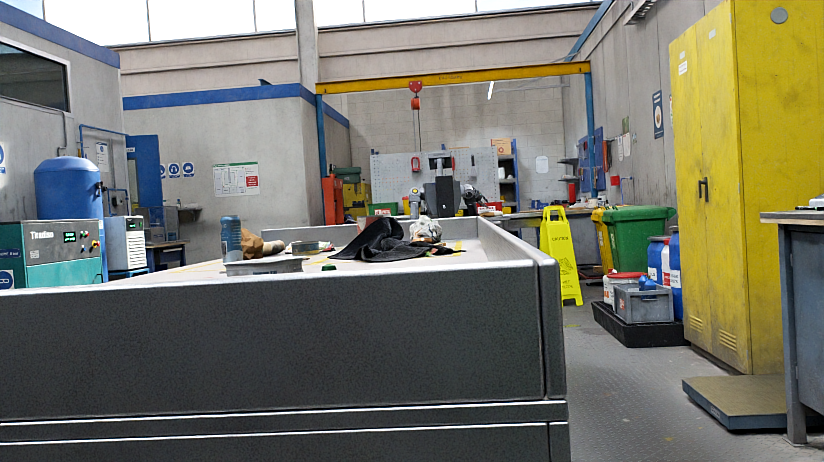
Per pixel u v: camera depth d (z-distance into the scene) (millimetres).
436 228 2172
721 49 3441
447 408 384
